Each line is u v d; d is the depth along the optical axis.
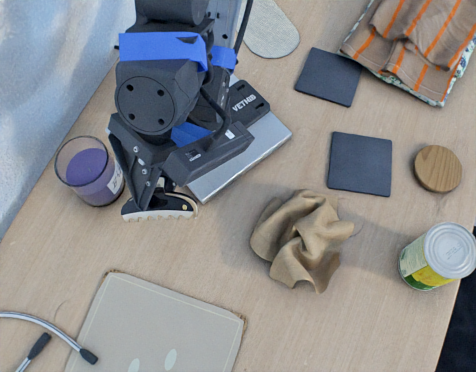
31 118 0.623
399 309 0.576
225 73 0.543
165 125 0.372
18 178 0.645
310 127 0.687
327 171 0.657
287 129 0.667
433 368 0.544
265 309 0.580
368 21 0.714
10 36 0.520
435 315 0.571
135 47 0.358
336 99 0.699
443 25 0.706
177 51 0.367
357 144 0.667
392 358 0.551
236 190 0.648
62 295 0.590
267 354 0.558
